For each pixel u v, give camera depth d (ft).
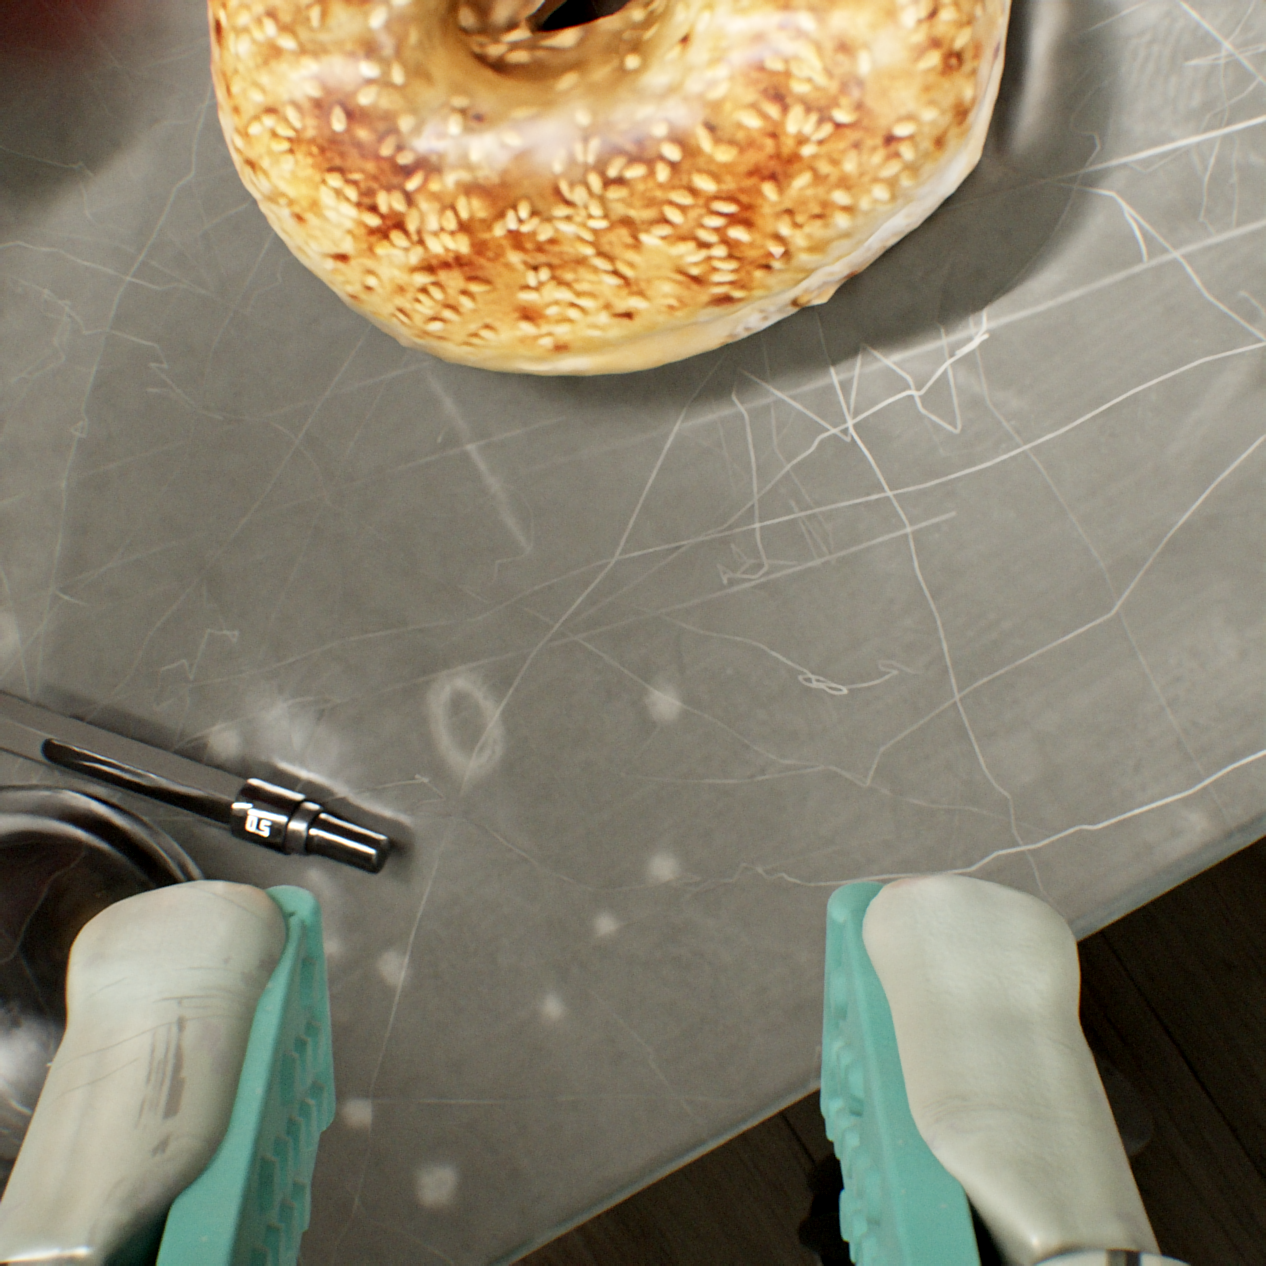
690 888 1.229
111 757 1.284
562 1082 1.269
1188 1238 4.185
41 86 1.256
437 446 1.227
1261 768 1.133
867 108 1.036
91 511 1.292
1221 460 1.114
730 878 1.221
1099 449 1.129
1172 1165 4.171
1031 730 1.162
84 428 1.284
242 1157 0.449
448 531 1.233
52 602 1.309
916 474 1.157
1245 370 1.104
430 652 1.248
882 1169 0.453
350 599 1.256
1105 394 1.124
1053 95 1.107
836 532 1.173
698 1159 4.433
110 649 1.303
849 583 1.176
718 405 1.180
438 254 1.097
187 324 1.256
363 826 1.277
